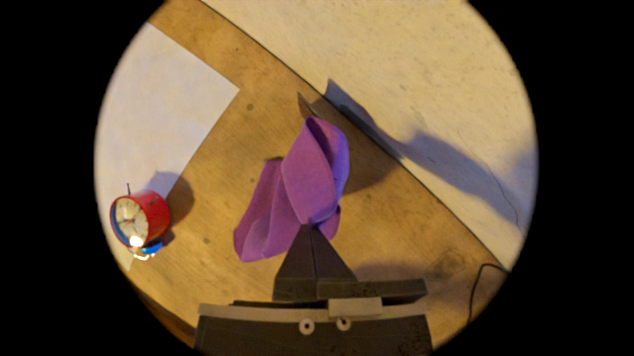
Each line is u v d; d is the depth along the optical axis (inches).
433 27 3.39
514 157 4.42
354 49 5.94
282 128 11.99
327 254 4.48
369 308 2.89
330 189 7.27
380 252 12.77
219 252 12.25
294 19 6.69
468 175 7.28
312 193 7.66
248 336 2.57
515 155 4.34
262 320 2.79
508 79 2.97
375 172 12.43
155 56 11.24
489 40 2.68
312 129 8.46
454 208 12.10
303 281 3.32
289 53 10.00
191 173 11.87
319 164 7.83
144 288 12.14
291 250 4.61
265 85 11.79
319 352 2.50
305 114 9.40
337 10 4.84
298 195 7.99
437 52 3.84
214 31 11.41
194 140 11.73
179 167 11.77
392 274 12.92
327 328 2.77
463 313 13.55
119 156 11.50
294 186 8.29
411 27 3.77
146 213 9.89
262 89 11.79
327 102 12.04
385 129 9.82
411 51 4.37
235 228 11.99
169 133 11.61
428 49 3.95
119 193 11.63
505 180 5.52
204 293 12.37
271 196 12.06
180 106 11.55
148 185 11.73
